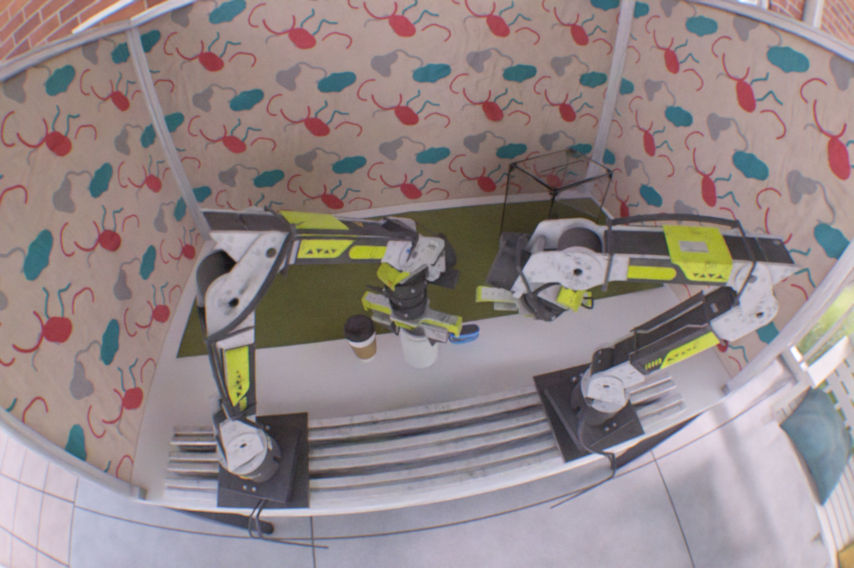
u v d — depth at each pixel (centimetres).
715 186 64.1
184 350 74.0
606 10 72.9
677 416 60.4
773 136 43.4
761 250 26.7
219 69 69.9
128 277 63.4
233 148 87.9
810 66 27.8
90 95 43.9
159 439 57.1
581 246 34.8
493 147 105.3
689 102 64.6
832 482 49.0
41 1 32.8
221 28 61.9
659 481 108.7
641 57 75.7
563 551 95.5
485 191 117.6
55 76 31.2
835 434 57.6
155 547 85.5
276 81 77.3
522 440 59.8
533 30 77.8
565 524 102.7
